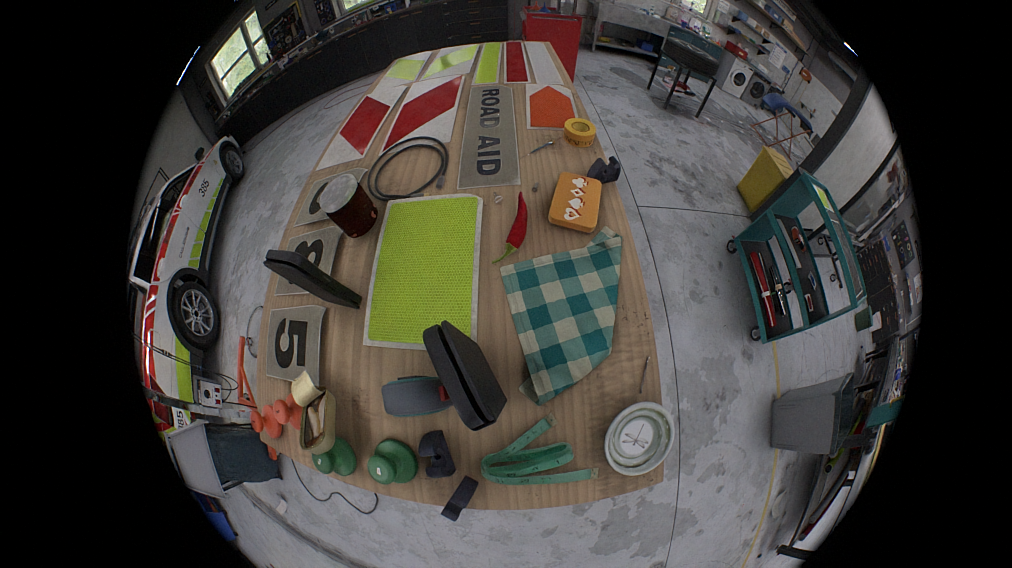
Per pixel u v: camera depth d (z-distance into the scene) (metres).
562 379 0.273
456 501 0.184
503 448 0.250
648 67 2.596
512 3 2.157
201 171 0.792
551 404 0.272
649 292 1.227
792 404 0.737
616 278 0.320
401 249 0.338
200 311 0.780
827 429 0.369
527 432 0.249
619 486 0.226
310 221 0.366
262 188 1.628
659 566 0.563
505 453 0.231
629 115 1.878
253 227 1.414
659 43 2.398
